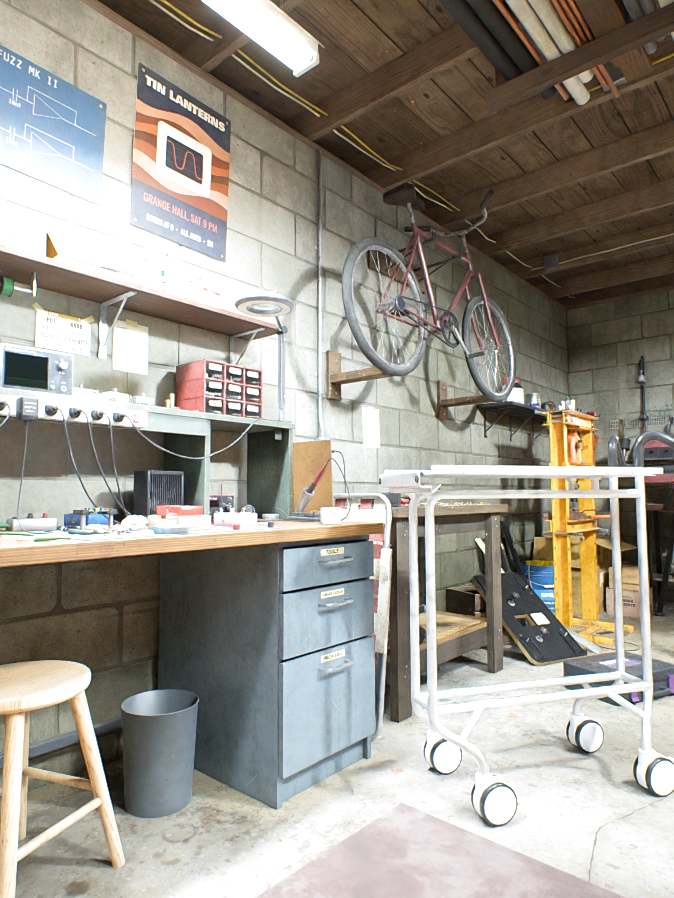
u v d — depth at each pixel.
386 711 2.341
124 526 1.536
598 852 1.418
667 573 4.069
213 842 1.464
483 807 1.519
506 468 1.618
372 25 2.301
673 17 1.718
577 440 3.710
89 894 1.275
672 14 1.721
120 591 1.964
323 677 1.749
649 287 4.948
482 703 1.660
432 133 2.994
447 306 3.713
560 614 3.531
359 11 2.234
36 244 1.620
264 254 2.539
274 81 2.613
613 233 4.154
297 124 2.840
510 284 4.447
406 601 2.298
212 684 1.819
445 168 3.317
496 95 2.076
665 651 3.213
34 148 1.820
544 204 3.732
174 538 1.351
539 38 1.860
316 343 2.763
